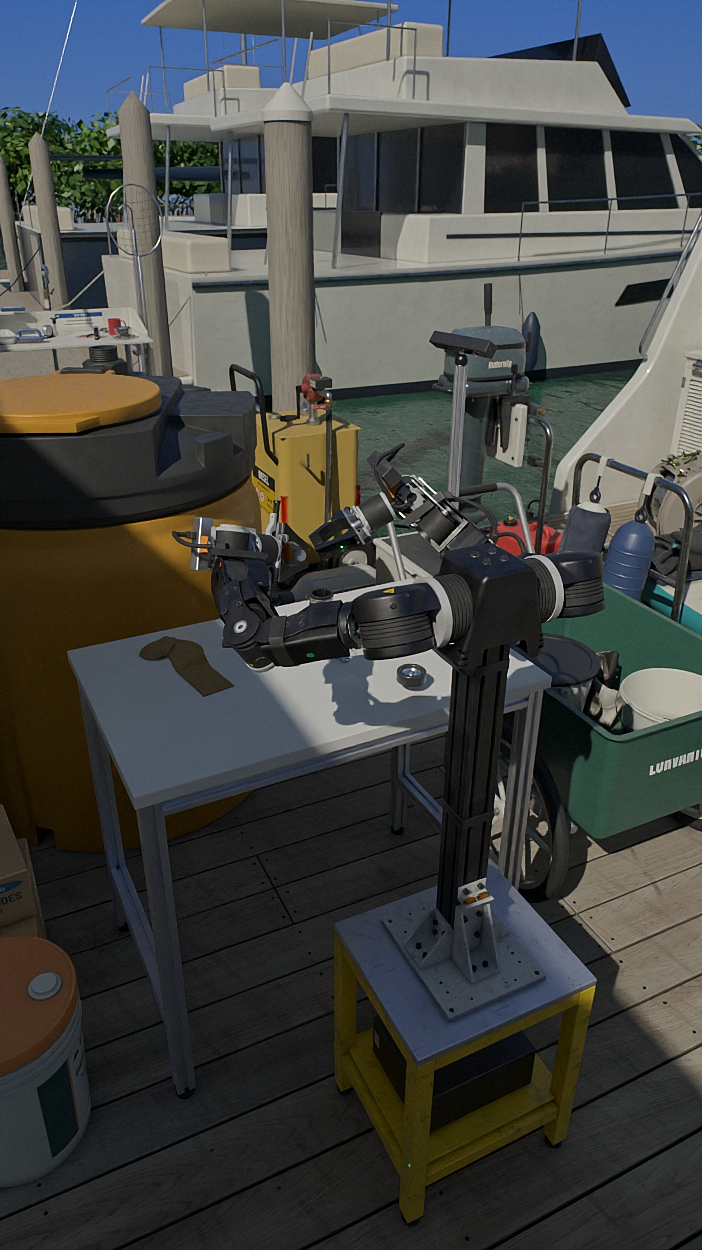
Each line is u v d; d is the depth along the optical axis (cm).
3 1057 146.8
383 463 149.2
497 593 117.6
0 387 218.1
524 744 182.7
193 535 143.2
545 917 224.3
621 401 501.6
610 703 243.7
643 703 234.1
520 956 152.3
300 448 377.7
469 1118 159.8
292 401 579.4
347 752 160.9
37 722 226.2
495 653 125.6
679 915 225.0
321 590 195.6
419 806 234.2
